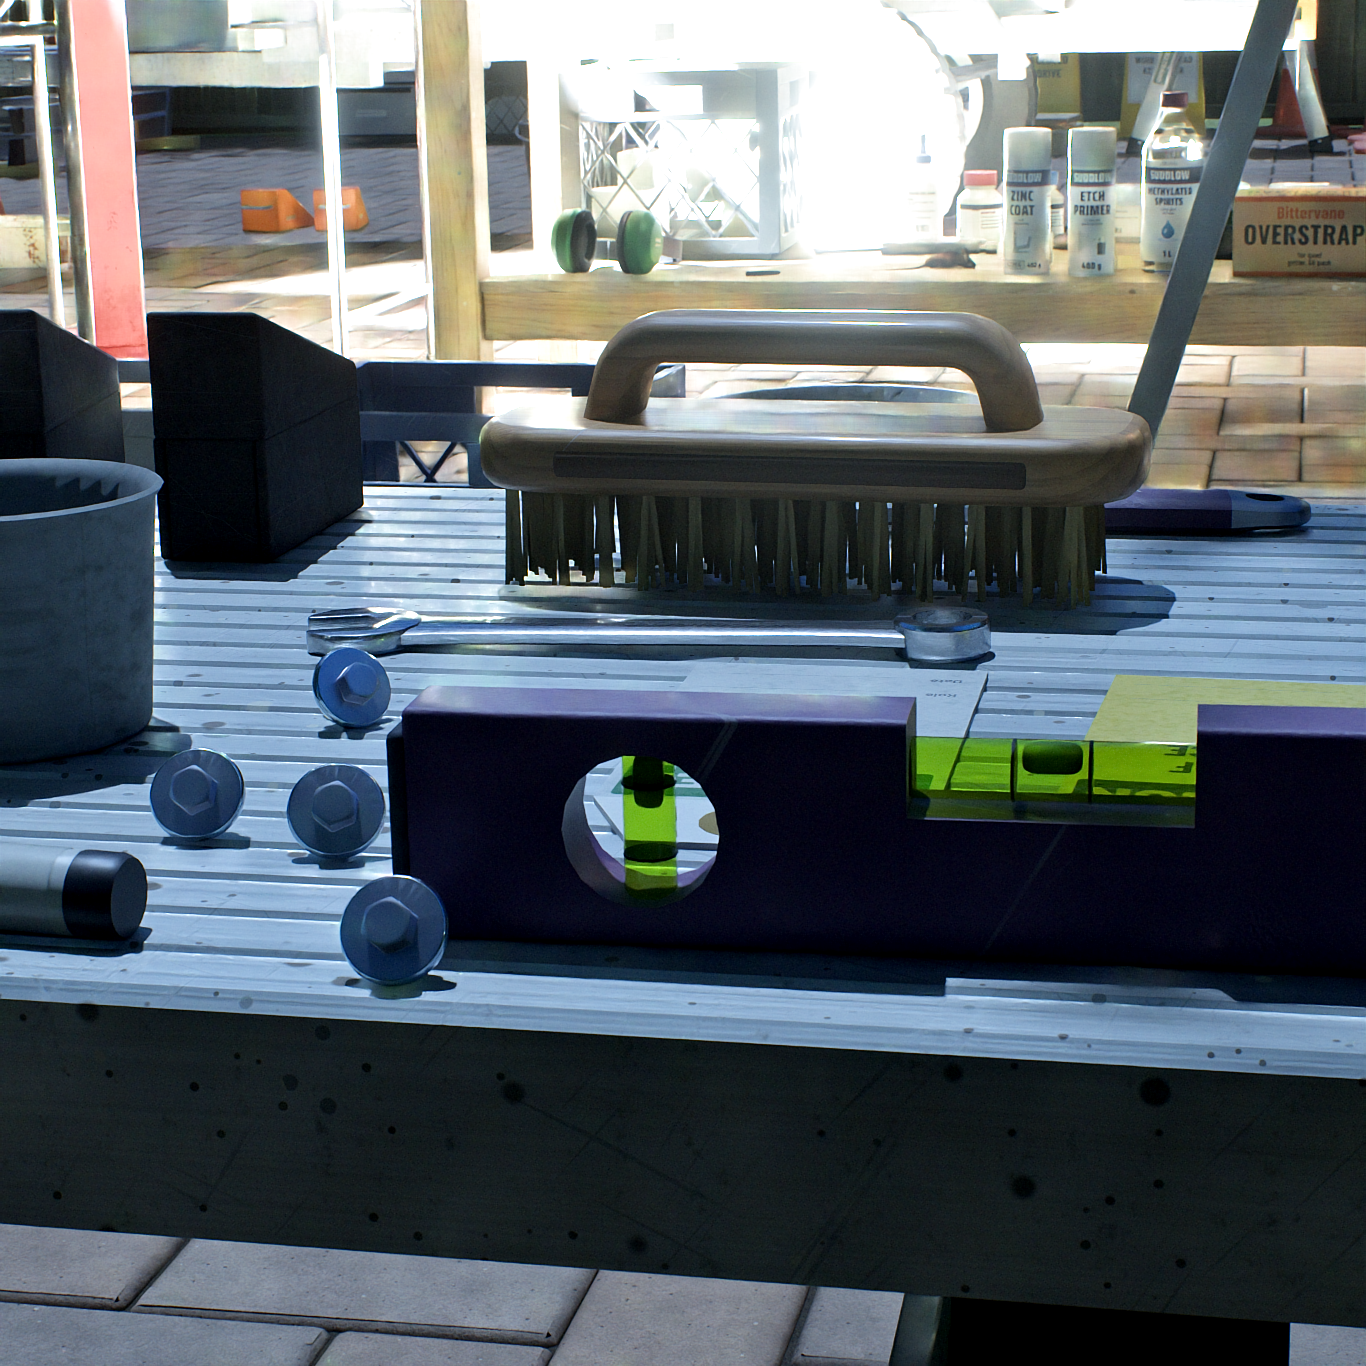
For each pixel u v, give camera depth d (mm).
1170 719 632
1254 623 725
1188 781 585
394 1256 1523
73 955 502
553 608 759
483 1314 1456
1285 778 472
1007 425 746
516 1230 480
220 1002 483
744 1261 472
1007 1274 463
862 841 487
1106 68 10464
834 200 5661
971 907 487
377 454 2871
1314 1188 449
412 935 482
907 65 5505
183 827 563
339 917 520
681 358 767
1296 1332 1421
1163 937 482
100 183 4987
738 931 495
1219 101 10408
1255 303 3887
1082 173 3947
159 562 828
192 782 562
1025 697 659
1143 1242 457
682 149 5637
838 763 485
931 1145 460
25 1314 1468
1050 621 732
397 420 2513
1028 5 5650
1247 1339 895
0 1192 499
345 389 883
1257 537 829
